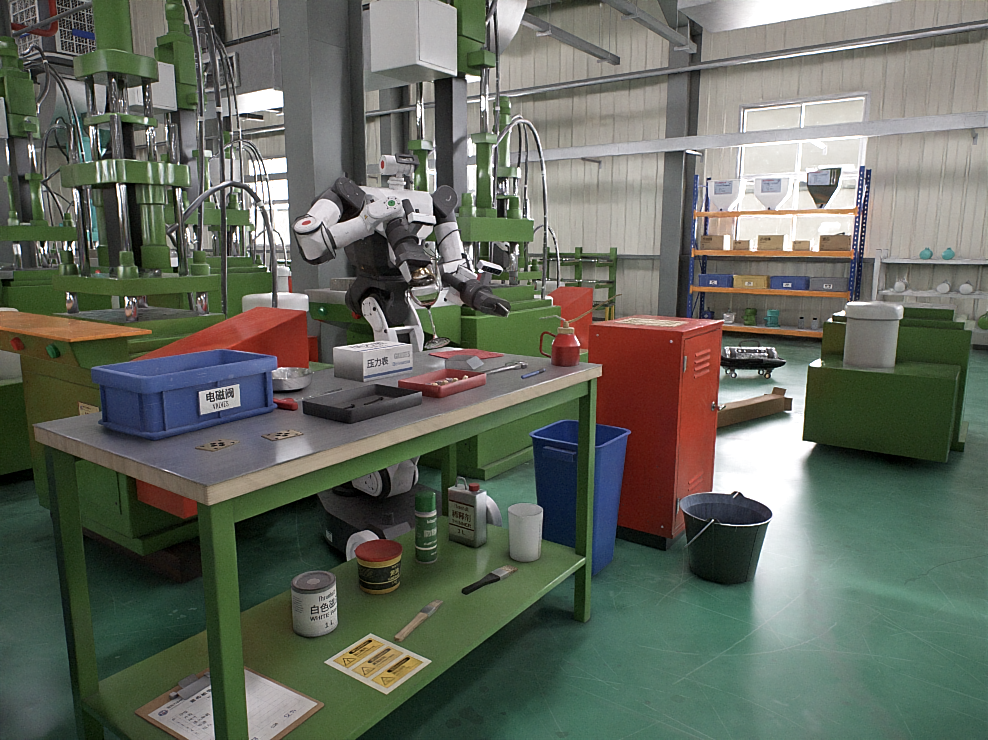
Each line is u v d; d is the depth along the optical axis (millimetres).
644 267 10010
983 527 2954
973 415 4865
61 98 9790
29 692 1865
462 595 1931
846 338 3969
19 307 5641
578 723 1749
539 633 2150
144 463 1157
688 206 9465
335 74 4473
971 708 1807
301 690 1522
